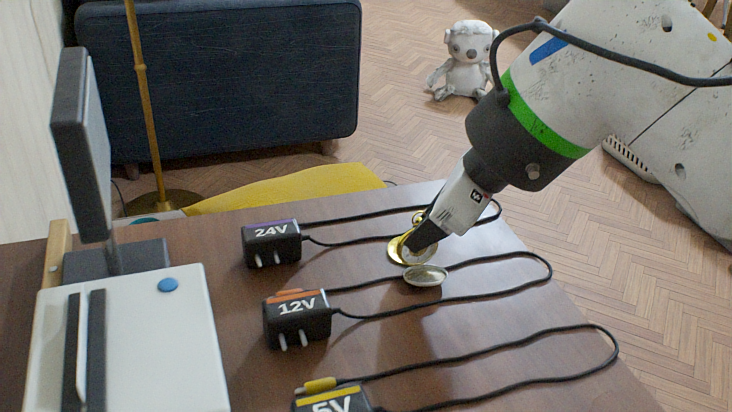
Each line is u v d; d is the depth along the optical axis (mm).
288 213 773
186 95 1994
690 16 461
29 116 1218
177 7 1861
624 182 2309
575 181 2297
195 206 1236
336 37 2045
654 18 457
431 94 2856
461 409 548
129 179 2165
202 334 472
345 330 618
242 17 1915
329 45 2052
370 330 619
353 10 2020
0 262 675
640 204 2193
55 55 1657
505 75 546
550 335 625
